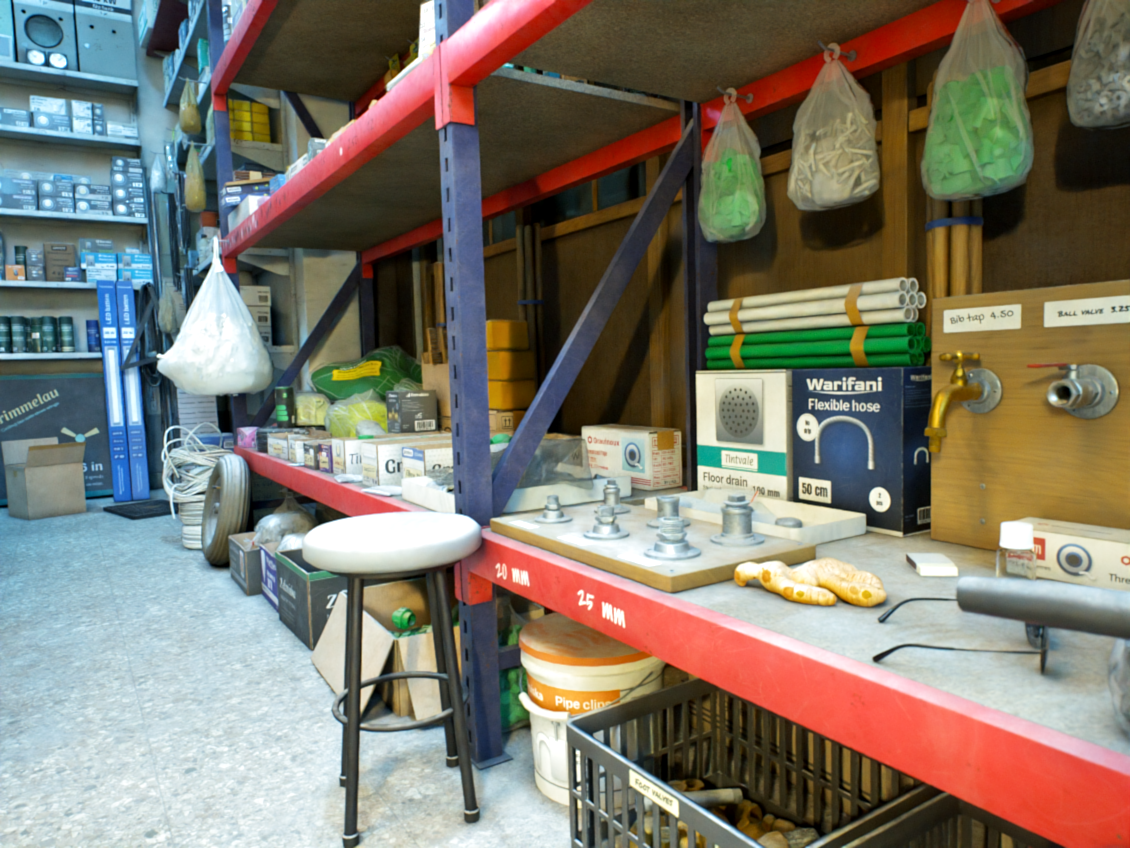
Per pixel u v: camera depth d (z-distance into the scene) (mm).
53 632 2200
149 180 4915
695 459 1698
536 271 2440
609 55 1330
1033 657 716
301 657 1948
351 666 1165
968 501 1133
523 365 2230
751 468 1469
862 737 688
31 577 2830
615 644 1257
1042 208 1329
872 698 677
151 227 4952
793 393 1374
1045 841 826
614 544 1120
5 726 1605
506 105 1567
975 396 1083
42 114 4396
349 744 1163
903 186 1509
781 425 1402
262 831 1208
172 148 4052
